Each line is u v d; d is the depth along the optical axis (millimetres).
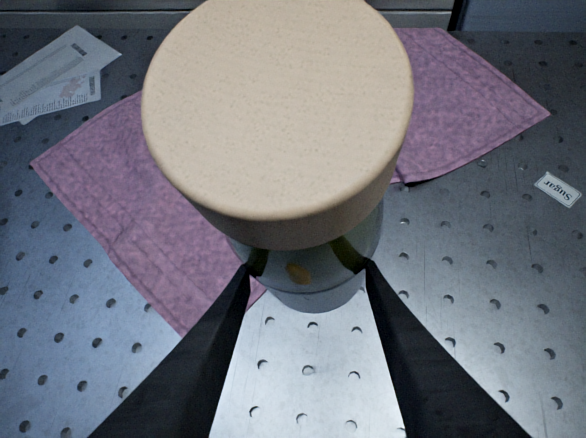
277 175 88
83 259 592
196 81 97
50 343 538
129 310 548
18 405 504
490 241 545
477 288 517
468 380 98
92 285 571
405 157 590
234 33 100
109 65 785
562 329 485
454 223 562
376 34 95
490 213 564
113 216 616
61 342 537
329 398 474
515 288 513
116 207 624
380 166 87
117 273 576
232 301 152
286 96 93
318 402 473
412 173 583
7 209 647
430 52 713
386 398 469
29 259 600
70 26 949
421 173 589
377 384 476
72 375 515
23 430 498
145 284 559
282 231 94
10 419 498
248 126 92
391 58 93
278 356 502
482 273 526
